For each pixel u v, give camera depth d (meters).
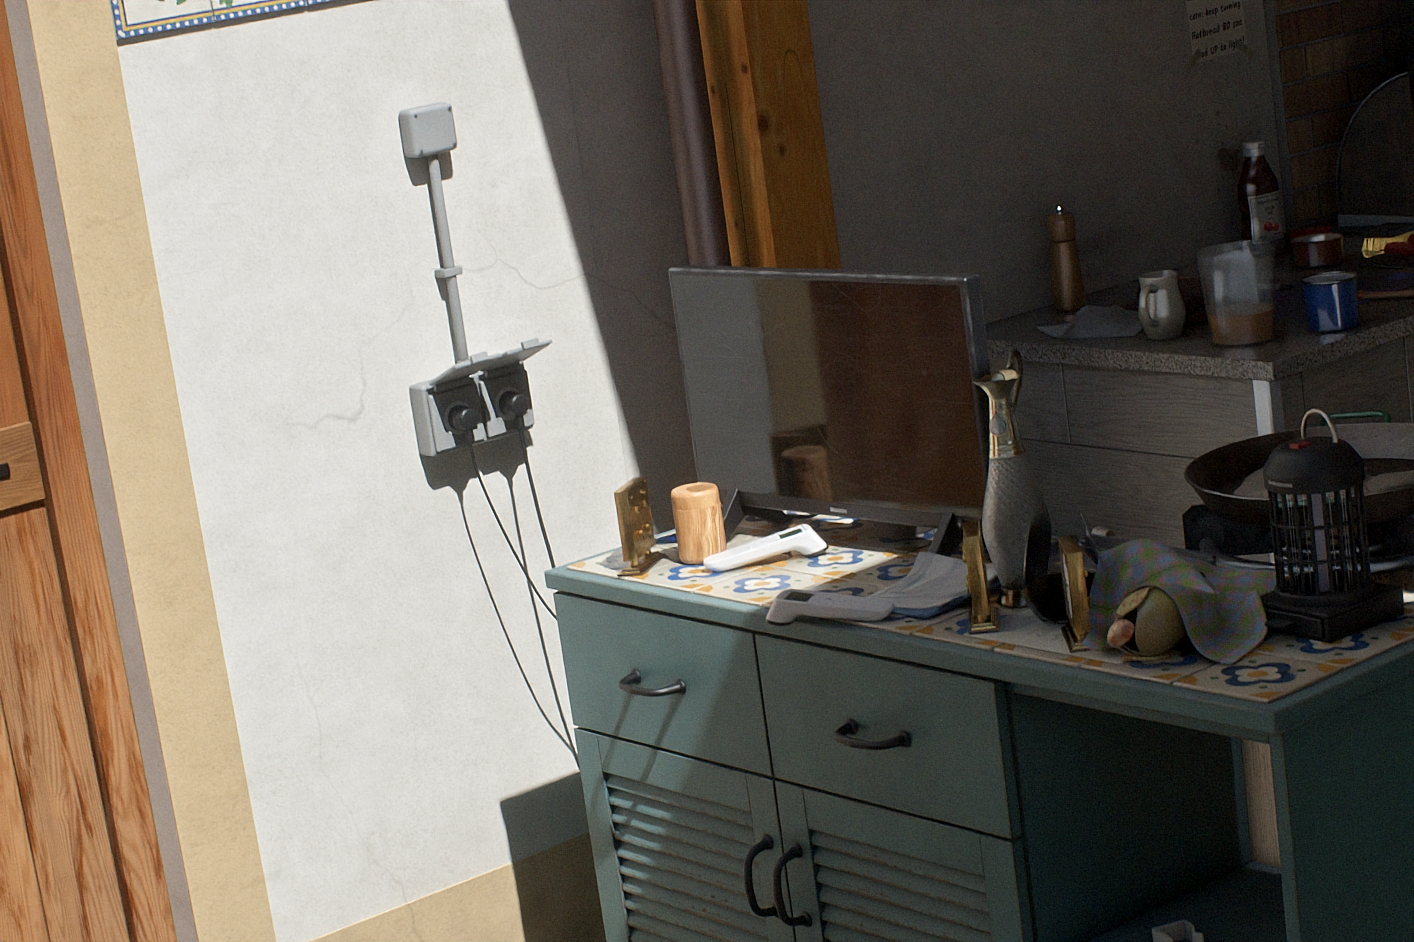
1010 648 3.406
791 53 4.381
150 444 4.019
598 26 4.430
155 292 4.004
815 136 4.423
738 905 3.915
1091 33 5.078
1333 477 3.246
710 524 3.963
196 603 4.084
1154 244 5.219
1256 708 3.088
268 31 4.083
